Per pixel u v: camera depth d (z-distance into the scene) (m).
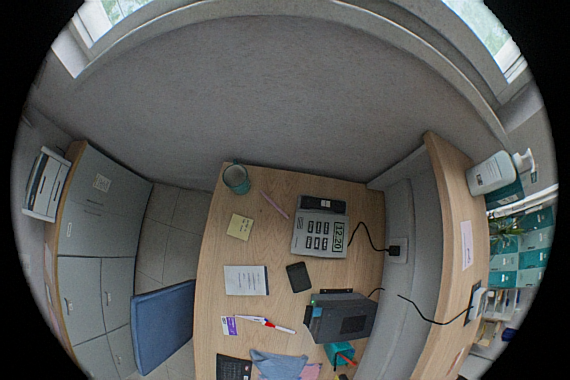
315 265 0.452
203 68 0.209
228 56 0.189
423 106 0.199
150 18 0.101
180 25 0.093
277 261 0.451
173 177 0.965
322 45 0.160
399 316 0.258
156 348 0.218
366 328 0.272
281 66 0.209
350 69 0.189
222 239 0.461
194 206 1.206
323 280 0.436
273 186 0.535
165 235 1.088
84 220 0.420
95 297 0.347
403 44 0.092
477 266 0.131
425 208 0.327
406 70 0.150
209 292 0.394
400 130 0.286
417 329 0.191
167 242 1.069
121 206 0.791
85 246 0.398
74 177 0.338
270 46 0.172
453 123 0.192
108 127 0.354
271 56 0.191
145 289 0.868
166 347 0.268
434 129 0.237
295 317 0.385
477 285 0.110
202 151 0.543
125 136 0.436
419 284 0.267
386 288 0.366
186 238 1.105
